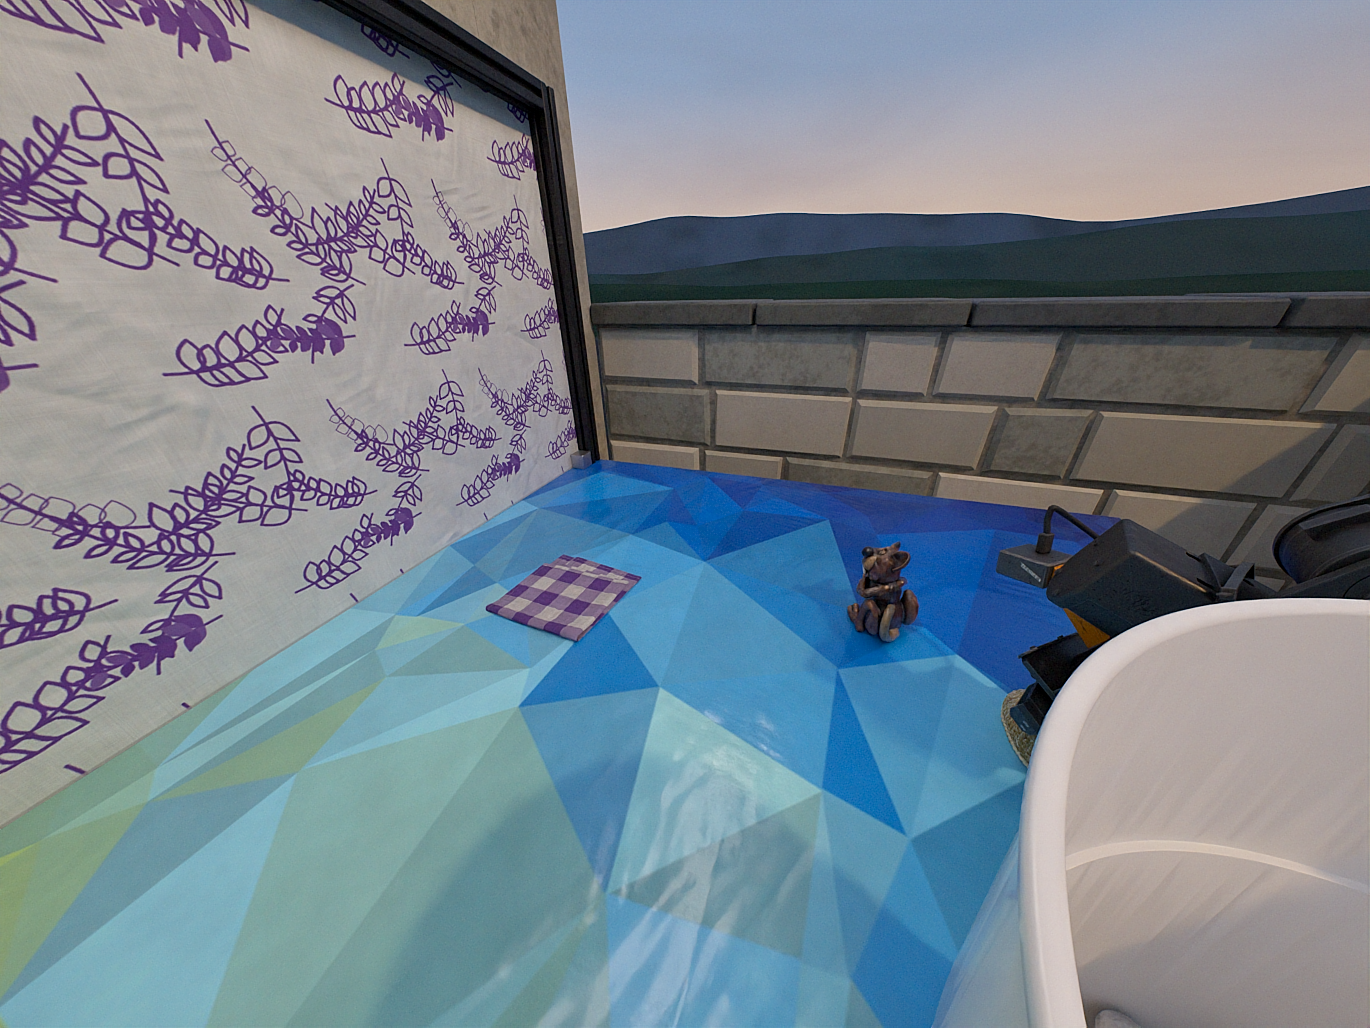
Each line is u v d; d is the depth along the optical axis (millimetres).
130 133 365
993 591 610
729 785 376
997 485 1062
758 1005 260
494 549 736
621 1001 263
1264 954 162
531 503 896
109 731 404
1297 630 115
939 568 662
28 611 352
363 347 568
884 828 344
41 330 339
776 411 1161
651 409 1286
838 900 304
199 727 437
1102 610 291
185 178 399
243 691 477
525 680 483
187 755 411
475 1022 256
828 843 336
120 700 408
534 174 811
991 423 1011
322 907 306
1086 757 119
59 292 344
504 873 322
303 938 291
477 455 780
